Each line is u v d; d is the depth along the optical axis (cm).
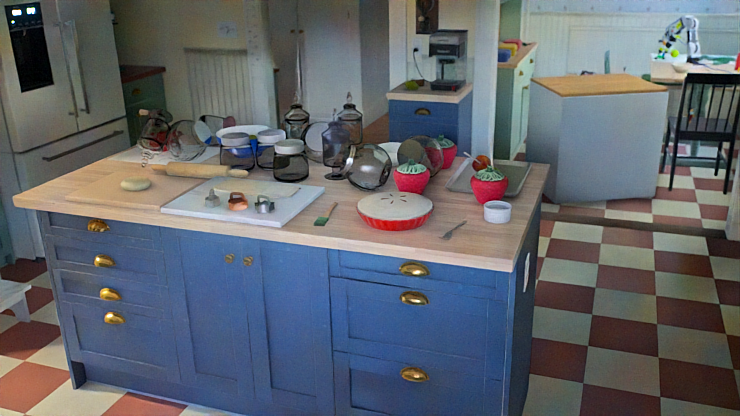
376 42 716.5
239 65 505.8
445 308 222.3
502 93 531.1
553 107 484.1
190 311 261.1
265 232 224.8
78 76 422.1
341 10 669.0
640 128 483.1
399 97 426.1
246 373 261.2
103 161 298.1
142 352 277.5
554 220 464.9
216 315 257.4
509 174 270.2
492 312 217.1
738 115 485.4
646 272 391.3
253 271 243.4
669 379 296.9
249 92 510.8
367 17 684.7
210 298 255.5
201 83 522.0
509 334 217.7
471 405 232.8
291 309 244.5
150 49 527.4
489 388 227.1
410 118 431.6
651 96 475.8
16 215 406.0
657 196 504.2
